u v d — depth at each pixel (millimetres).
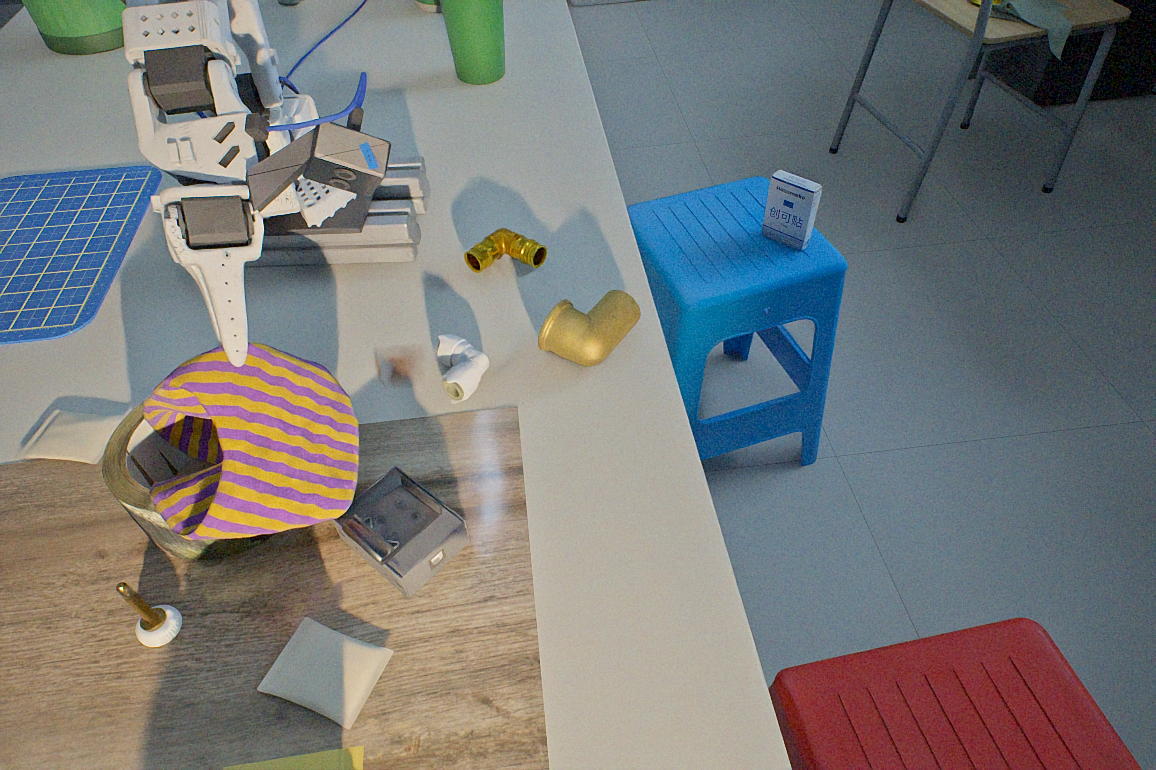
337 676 415
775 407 1285
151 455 498
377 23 1058
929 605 1231
